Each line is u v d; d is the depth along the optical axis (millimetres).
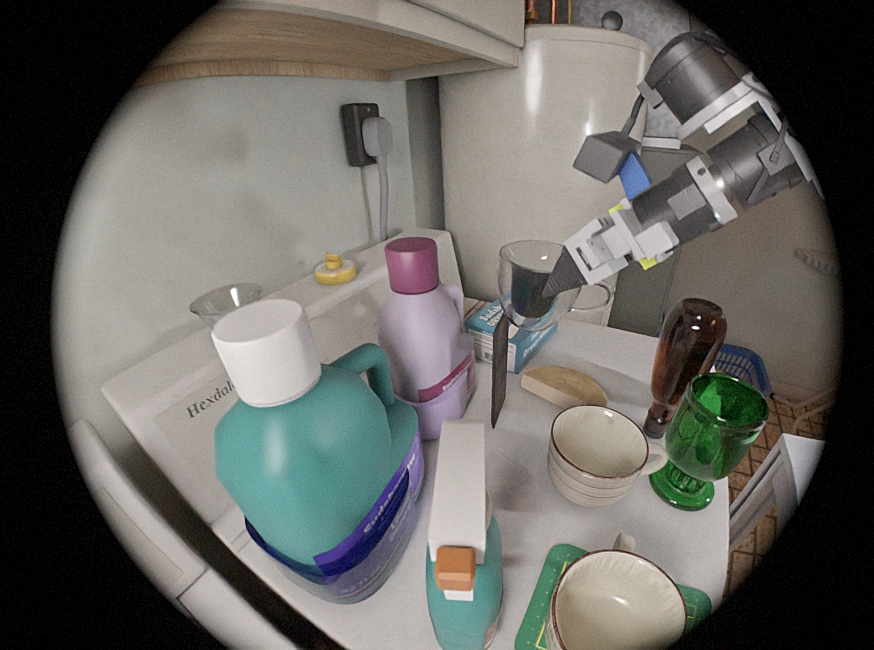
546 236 751
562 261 276
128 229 391
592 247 238
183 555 310
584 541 354
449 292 478
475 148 723
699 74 202
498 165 708
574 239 256
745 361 1729
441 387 463
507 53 544
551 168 677
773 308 1542
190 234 465
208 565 354
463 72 653
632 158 263
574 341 687
